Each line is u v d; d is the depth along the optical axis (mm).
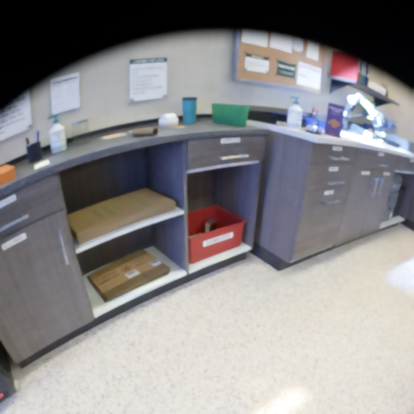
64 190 1170
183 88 1105
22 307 1069
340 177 1437
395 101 1734
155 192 1370
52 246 999
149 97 1052
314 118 1584
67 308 1243
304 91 1434
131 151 1243
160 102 1115
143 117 1140
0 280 917
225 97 1277
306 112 1606
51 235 964
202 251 1636
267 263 1897
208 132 1028
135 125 1152
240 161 1268
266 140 1319
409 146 1761
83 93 836
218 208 1789
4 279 929
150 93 1034
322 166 1290
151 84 989
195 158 1121
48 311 1179
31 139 862
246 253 1896
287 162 1318
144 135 953
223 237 1656
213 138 1086
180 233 1456
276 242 1731
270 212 1631
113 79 859
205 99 1231
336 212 1659
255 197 1535
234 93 1279
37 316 1152
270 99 1427
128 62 811
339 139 1164
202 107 1268
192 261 1645
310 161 1218
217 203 1818
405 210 2454
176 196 1307
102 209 1258
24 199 782
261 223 1741
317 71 1307
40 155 886
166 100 1122
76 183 1187
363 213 1876
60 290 1158
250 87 1285
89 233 1122
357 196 1678
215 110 1195
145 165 1358
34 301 1096
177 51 873
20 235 866
